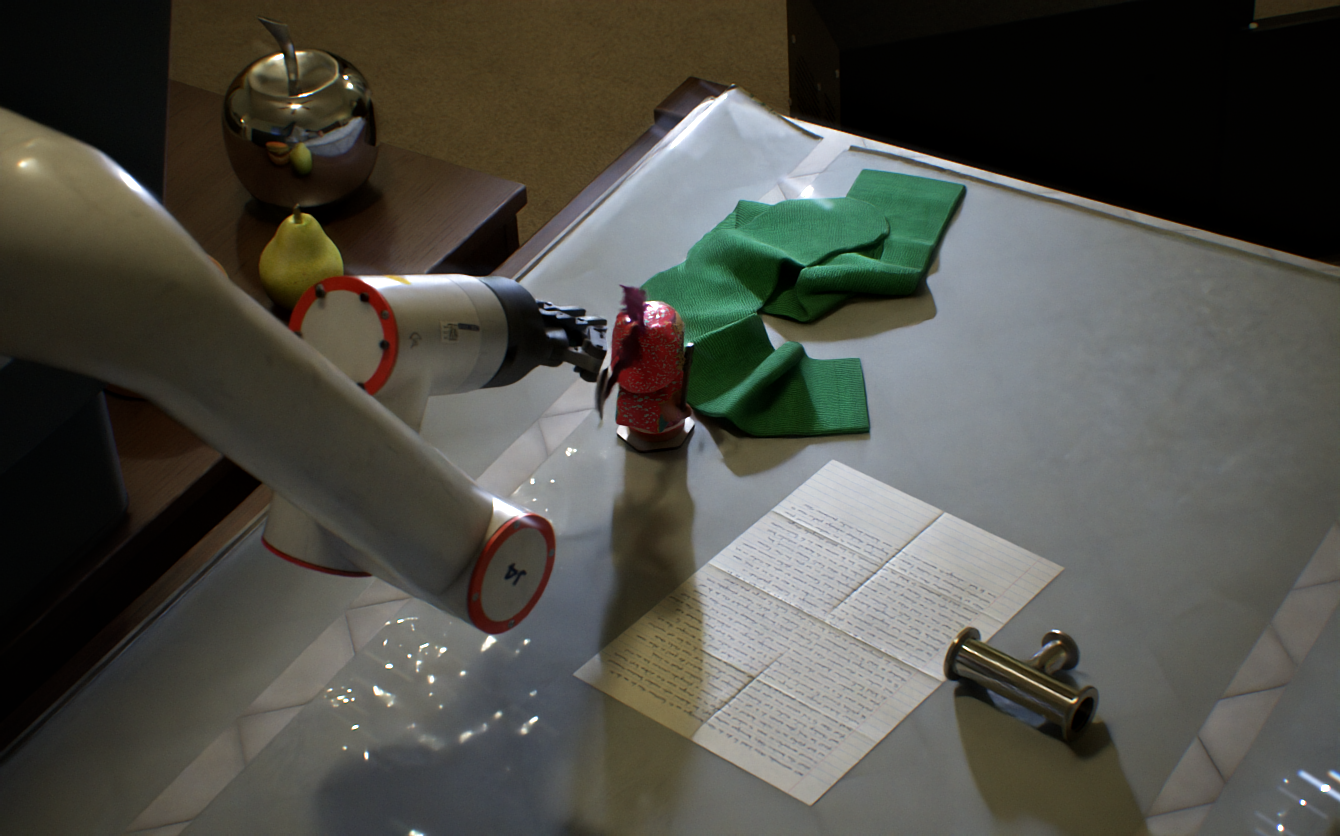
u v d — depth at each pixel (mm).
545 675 1989
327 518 1622
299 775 1923
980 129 3020
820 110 3056
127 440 2319
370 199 2582
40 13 1756
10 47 1745
